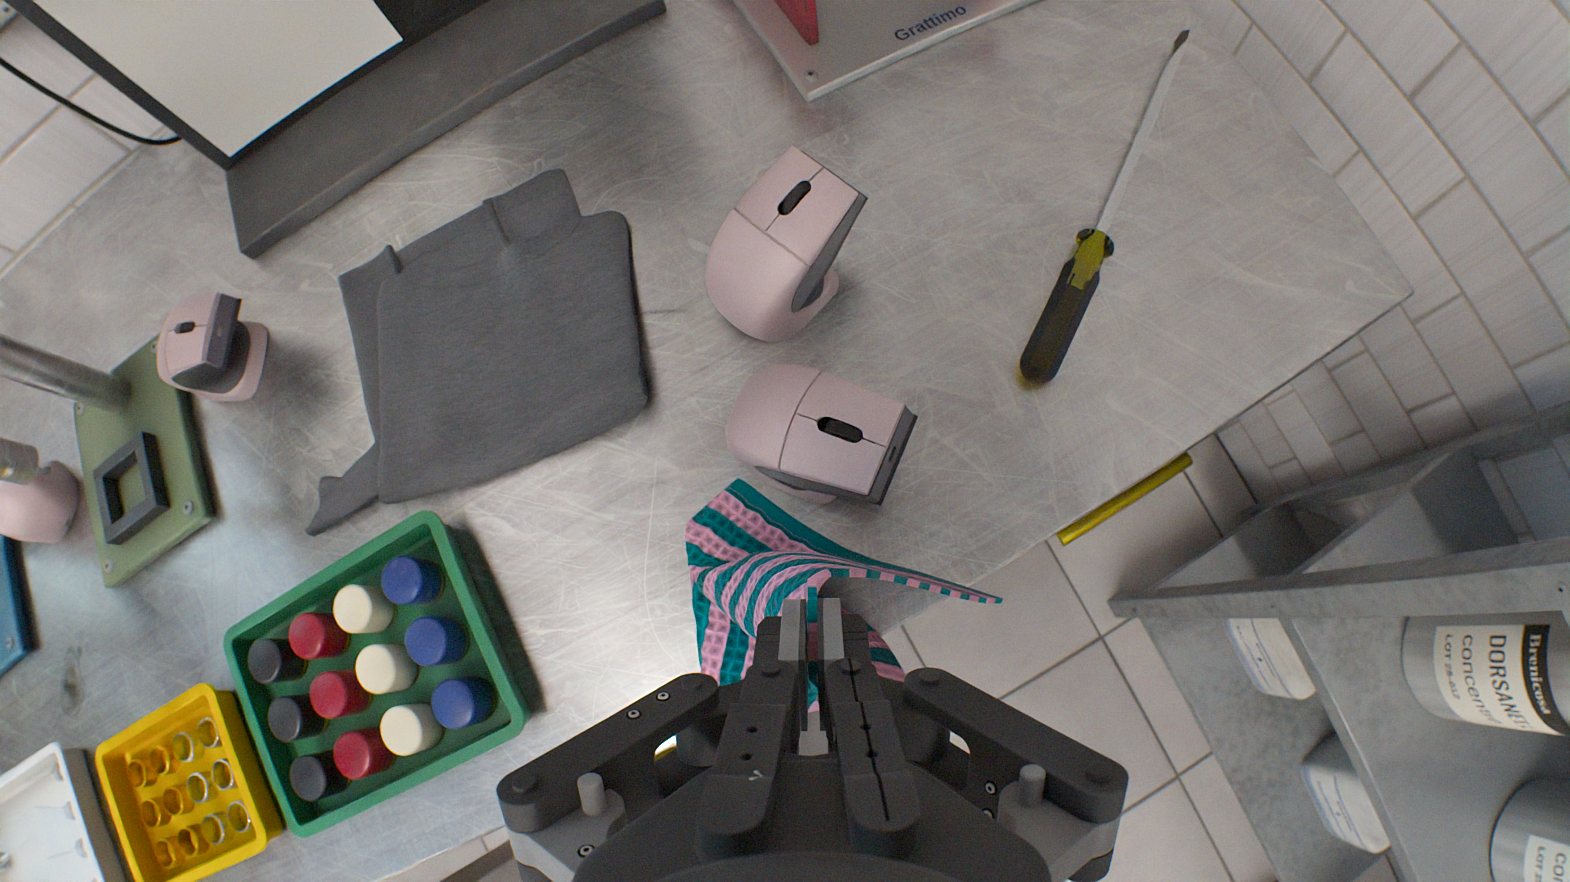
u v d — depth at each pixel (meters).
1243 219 0.512
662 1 0.580
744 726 0.152
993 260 0.520
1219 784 1.220
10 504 0.484
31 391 0.582
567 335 0.521
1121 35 0.555
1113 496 0.479
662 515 0.500
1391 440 0.902
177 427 0.536
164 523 0.518
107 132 0.595
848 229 0.470
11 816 0.483
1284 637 0.960
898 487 0.491
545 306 0.530
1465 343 0.708
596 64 0.588
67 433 0.565
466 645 0.483
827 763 0.148
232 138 0.555
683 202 0.550
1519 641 0.523
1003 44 0.560
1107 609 1.312
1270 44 0.771
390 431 0.514
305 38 0.518
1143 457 0.482
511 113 0.585
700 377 0.519
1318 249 0.502
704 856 0.122
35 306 0.606
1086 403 0.493
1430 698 0.654
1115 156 0.531
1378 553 0.727
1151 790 1.232
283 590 0.512
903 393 0.505
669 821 0.133
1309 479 1.135
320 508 0.510
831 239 0.458
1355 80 0.683
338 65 0.559
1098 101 0.543
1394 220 0.732
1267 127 0.528
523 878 0.141
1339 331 0.487
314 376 0.548
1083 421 0.490
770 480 0.483
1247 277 0.502
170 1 0.419
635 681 0.478
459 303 0.541
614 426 0.506
